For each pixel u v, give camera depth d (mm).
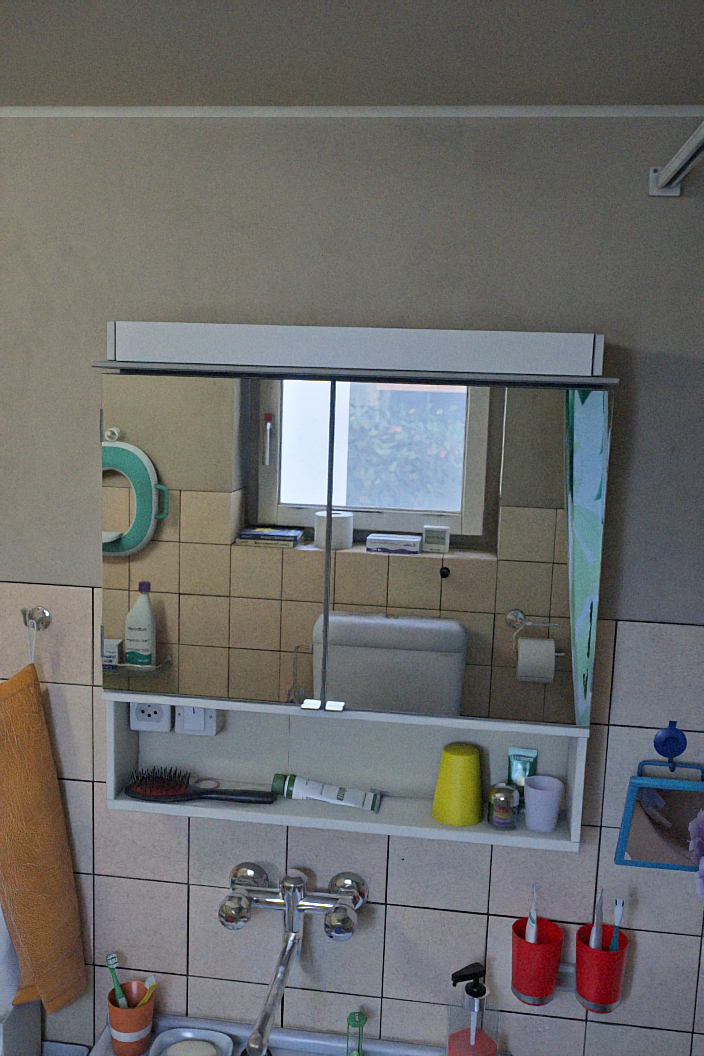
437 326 1329
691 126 1252
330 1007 1486
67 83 1239
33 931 1430
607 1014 1429
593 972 1335
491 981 1446
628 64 1096
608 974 1331
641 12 948
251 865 1463
